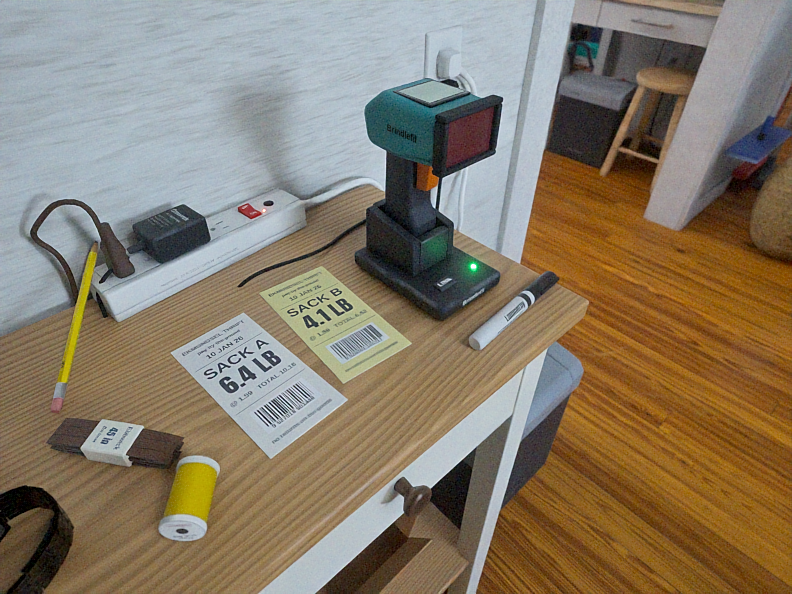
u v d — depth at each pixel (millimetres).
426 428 385
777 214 1796
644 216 2144
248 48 504
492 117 413
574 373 1011
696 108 1818
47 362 434
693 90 1804
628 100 2316
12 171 419
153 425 385
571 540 1103
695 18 1917
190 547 316
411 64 662
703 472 1232
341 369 429
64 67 409
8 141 407
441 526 905
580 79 2416
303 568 390
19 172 422
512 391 536
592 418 1352
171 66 463
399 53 639
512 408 566
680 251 1957
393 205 489
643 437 1307
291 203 578
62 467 357
